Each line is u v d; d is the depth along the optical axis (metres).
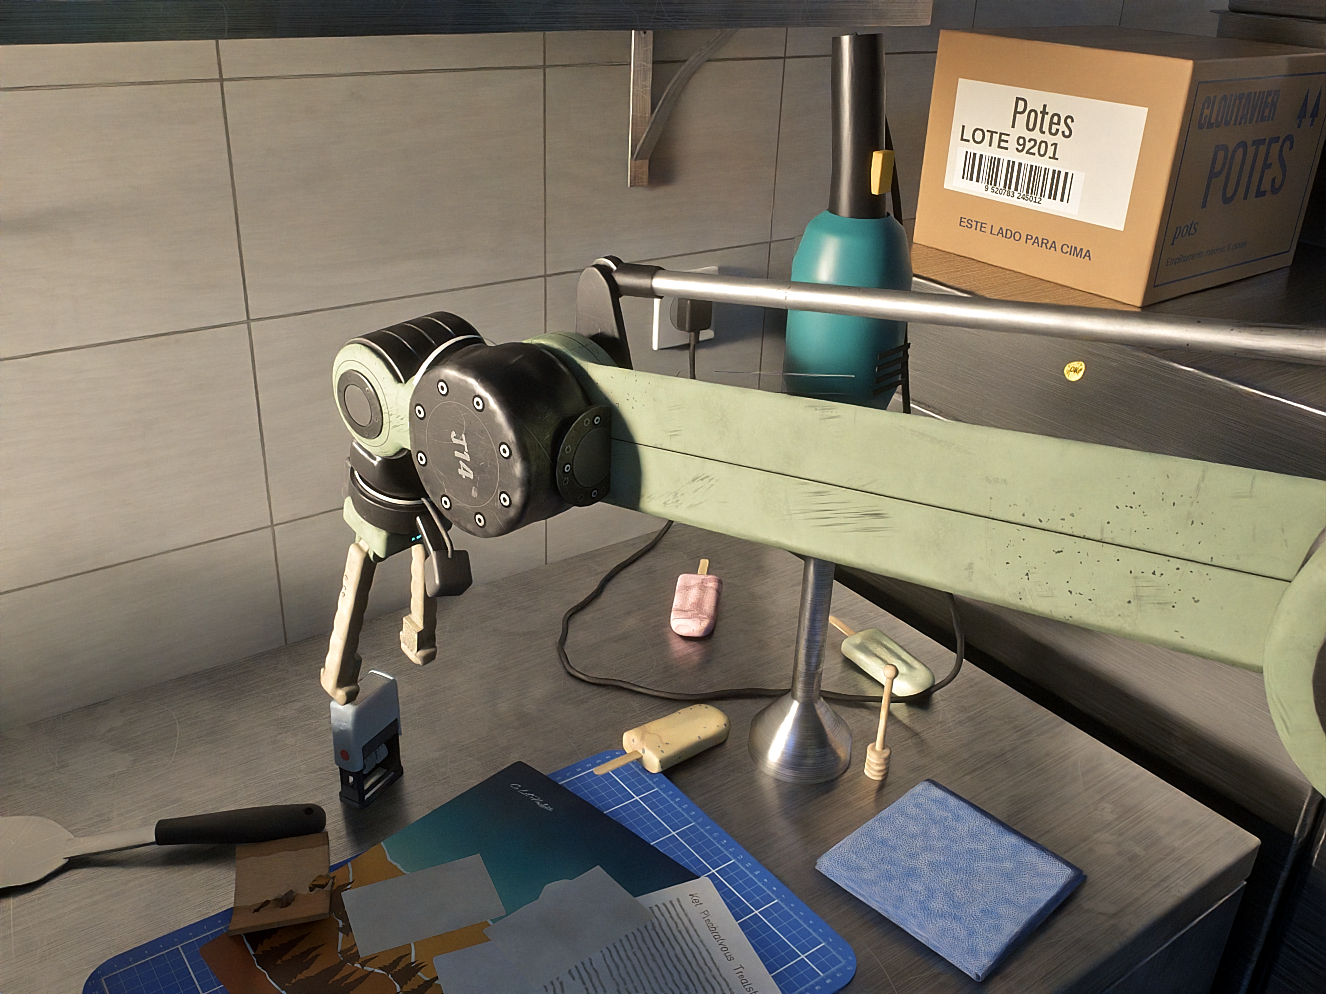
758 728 1.019
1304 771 0.391
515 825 0.934
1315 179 1.354
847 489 0.555
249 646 1.152
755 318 1.394
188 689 1.082
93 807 0.937
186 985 0.784
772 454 0.578
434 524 0.759
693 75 1.213
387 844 0.910
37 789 0.953
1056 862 0.912
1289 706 0.387
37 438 0.962
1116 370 1.027
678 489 0.628
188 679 1.096
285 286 1.039
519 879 0.882
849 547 0.565
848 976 0.814
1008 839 0.932
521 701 1.087
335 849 0.907
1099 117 1.096
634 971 0.810
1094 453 0.470
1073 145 1.123
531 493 0.620
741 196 1.311
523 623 1.206
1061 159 1.137
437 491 0.666
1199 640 0.465
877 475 0.541
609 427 0.646
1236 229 1.174
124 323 0.970
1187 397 0.979
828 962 0.825
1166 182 1.061
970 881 0.888
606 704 1.089
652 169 1.227
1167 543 0.461
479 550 1.277
